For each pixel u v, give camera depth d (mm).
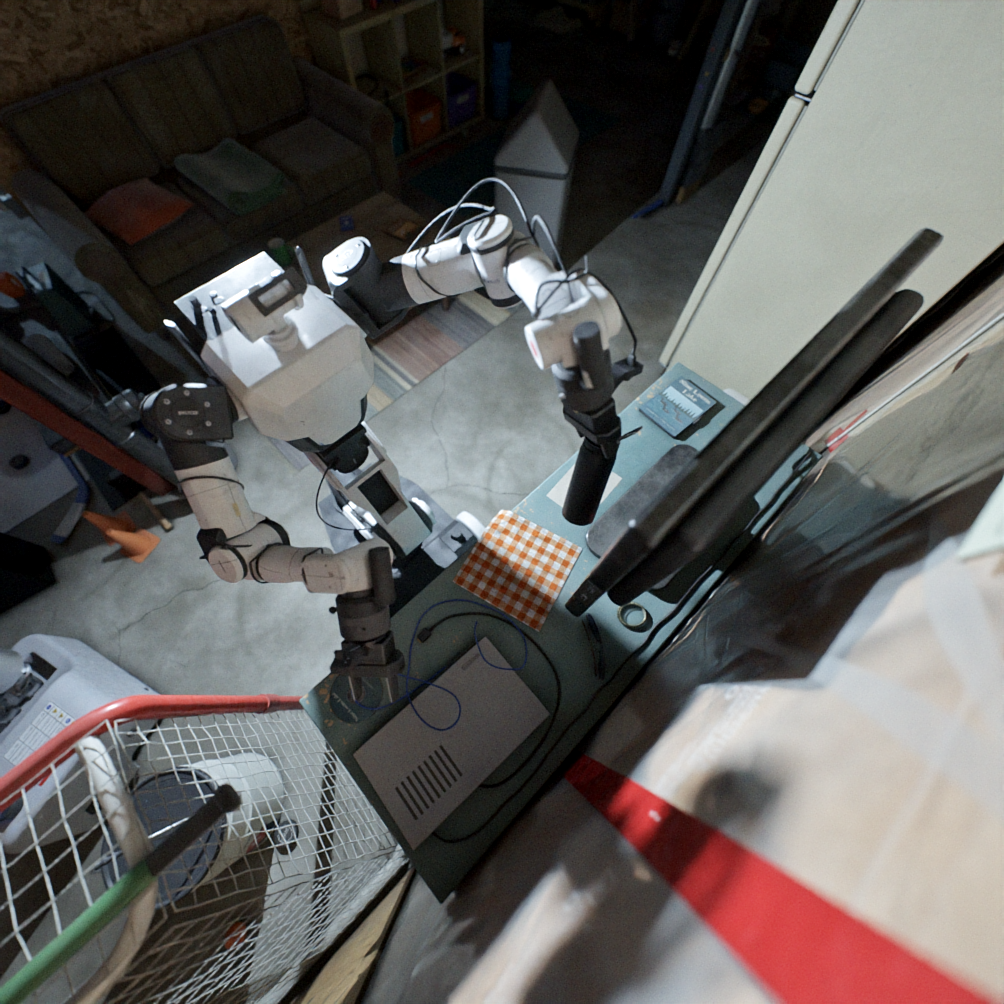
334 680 979
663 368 2360
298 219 2573
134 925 573
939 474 573
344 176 2578
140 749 1634
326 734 933
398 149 3196
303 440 919
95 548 1984
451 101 3223
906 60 1063
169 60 2235
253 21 2423
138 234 2188
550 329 580
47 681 1560
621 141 3311
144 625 1830
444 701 912
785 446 599
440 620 1024
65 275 2791
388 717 945
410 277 802
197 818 604
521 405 2275
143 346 2512
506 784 887
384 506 1297
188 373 2417
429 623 1028
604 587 687
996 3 929
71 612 1860
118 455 1801
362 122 2485
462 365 2400
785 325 1669
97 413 1427
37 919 1429
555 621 1024
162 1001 1339
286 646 1782
